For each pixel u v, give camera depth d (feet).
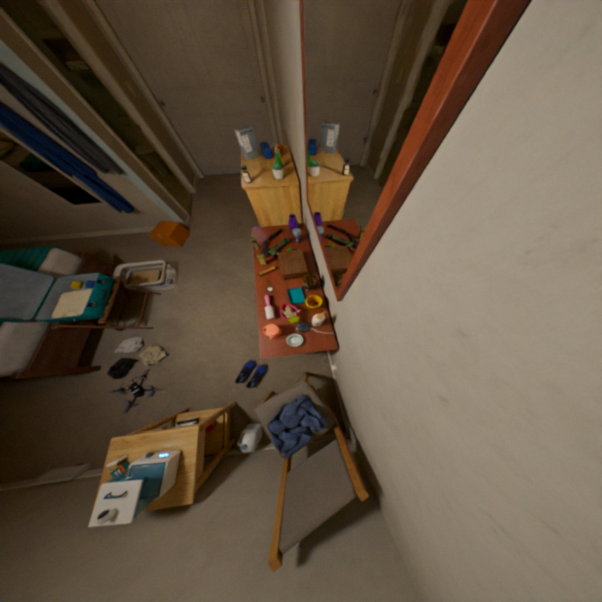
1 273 4.021
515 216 0.393
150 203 6.911
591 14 0.261
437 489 0.926
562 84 0.298
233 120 8.111
